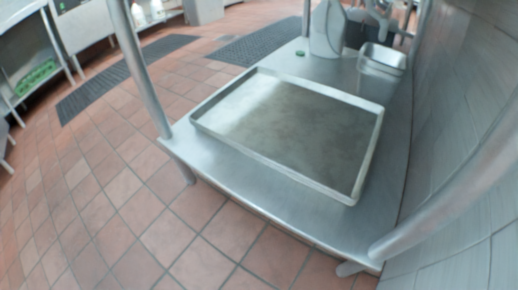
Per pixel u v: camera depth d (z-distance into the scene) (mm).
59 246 465
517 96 72
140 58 362
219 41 1675
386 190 398
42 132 947
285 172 415
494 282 100
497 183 98
